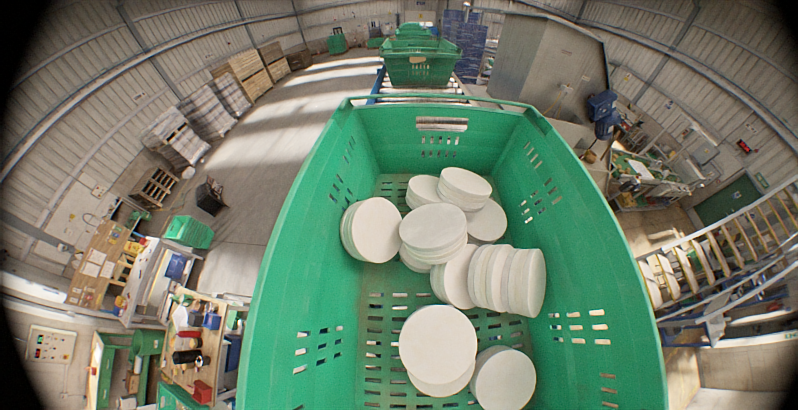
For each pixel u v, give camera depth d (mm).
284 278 130
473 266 220
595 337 125
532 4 4284
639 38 2220
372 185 383
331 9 7568
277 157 2913
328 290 191
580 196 185
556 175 228
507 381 166
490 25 5557
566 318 173
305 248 164
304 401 104
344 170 263
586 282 159
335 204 232
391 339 235
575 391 117
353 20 8440
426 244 211
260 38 5408
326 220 208
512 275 195
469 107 302
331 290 196
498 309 192
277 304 116
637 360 71
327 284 191
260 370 80
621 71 3410
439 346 173
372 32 9140
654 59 2073
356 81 5090
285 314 121
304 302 148
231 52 4189
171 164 2940
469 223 307
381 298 271
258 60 4697
